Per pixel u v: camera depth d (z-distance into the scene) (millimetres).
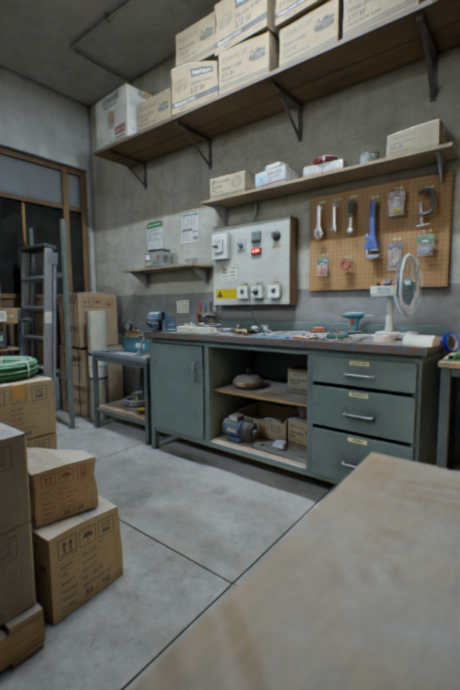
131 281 3679
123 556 1565
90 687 1028
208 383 2363
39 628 1138
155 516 1861
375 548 273
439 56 1965
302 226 2518
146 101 2873
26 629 1107
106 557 1392
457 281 1994
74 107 3765
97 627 1220
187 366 2439
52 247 3104
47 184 3675
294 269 2532
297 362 2565
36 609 1137
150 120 2865
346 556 265
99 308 3595
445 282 2008
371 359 1729
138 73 3344
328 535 289
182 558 1550
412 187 2070
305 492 2087
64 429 3193
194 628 207
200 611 1280
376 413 1712
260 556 1563
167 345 2541
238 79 2289
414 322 2139
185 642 198
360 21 1849
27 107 3418
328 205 2371
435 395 1913
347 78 2168
